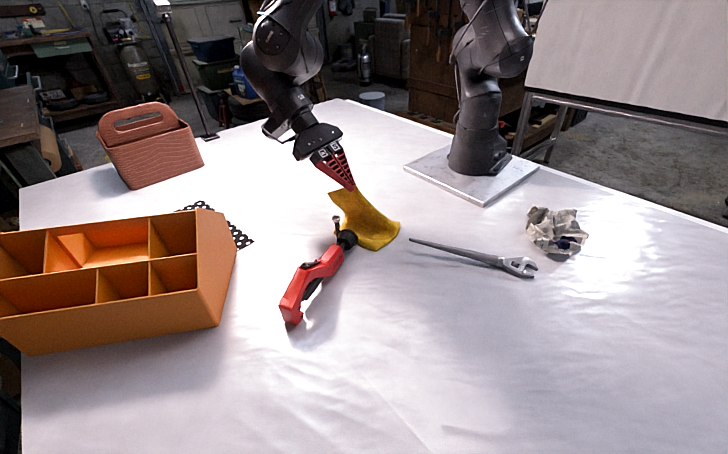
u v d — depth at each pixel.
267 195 0.992
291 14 0.596
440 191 0.973
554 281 0.683
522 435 0.463
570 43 1.638
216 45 3.390
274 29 0.597
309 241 0.814
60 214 0.951
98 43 3.924
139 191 1.039
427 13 1.964
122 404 0.517
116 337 0.596
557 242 0.748
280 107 0.714
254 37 0.614
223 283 0.677
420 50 2.272
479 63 0.824
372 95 3.415
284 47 0.606
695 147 2.824
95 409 0.513
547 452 0.446
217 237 0.676
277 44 0.603
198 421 0.493
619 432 0.461
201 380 0.543
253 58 0.704
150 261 0.569
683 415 0.475
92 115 4.110
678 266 0.704
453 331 0.599
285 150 1.240
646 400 0.493
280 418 0.492
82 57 3.890
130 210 0.954
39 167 1.324
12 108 1.506
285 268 0.743
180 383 0.541
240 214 0.918
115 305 0.548
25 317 0.531
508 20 0.743
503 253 0.755
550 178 1.009
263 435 0.475
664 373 0.524
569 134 3.131
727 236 0.772
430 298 0.660
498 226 0.833
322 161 0.737
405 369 0.545
